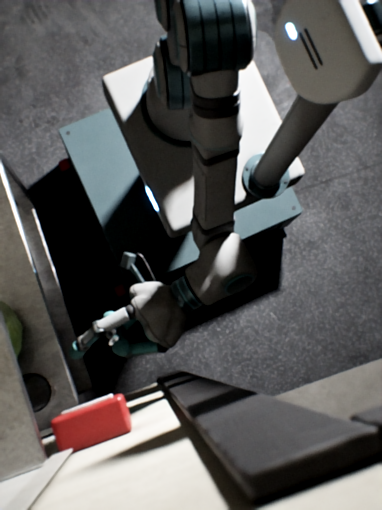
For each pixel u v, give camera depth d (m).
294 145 1.251
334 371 2.450
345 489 0.341
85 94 2.498
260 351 2.443
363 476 0.353
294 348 2.451
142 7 2.540
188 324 2.439
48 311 1.528
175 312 1.382
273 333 2.452
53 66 2.502
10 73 2.491
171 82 1.346
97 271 2.440
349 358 2.458
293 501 0.351
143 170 1.565
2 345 0.905
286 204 2.190
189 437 0.719
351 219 2.506
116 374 2.410
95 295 2.432
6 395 0.899
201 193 1.276
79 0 2.530
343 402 2.442
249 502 0.379
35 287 1.530
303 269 2.479
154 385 2.233
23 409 0.898
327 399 2.440
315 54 0.858
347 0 0.836
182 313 1.392
